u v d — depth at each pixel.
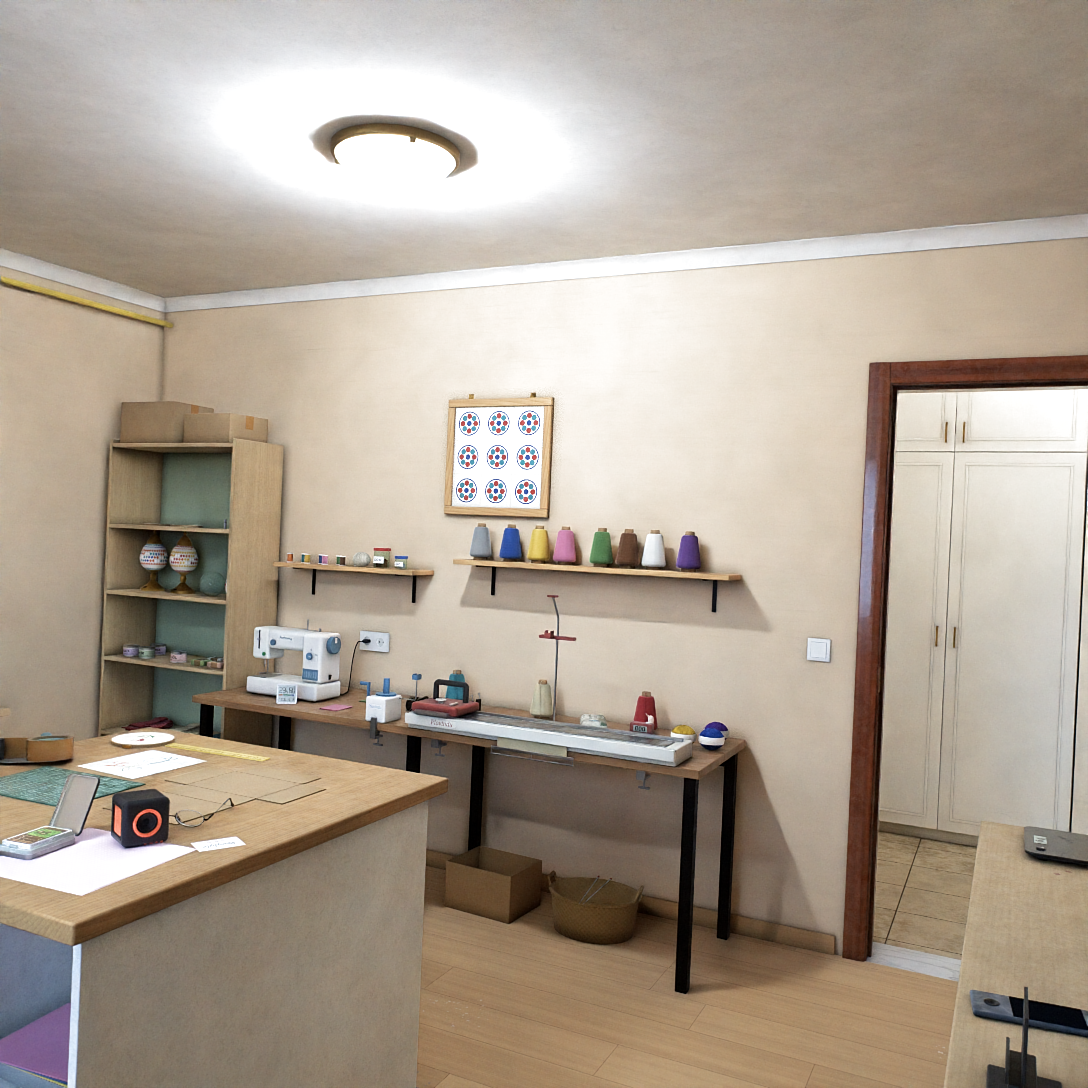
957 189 3.036
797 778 3.635
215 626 4.854
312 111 2.671
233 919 1.771
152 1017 1.610
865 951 3.522
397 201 3.375
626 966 3.392
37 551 4.471
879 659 3.514
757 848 3.696
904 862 4.658
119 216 3.680
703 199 3.223
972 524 4.952
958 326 3.415
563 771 4.050
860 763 3.524
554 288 4.098
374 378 4.490
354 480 4.532
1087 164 2.800
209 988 1.724
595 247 3.809
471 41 2.252
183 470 4.961
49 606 4.539
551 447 4.084
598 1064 2.753
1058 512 4.785
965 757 4.952
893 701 5.105
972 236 3.383
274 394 4.746
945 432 4.980
